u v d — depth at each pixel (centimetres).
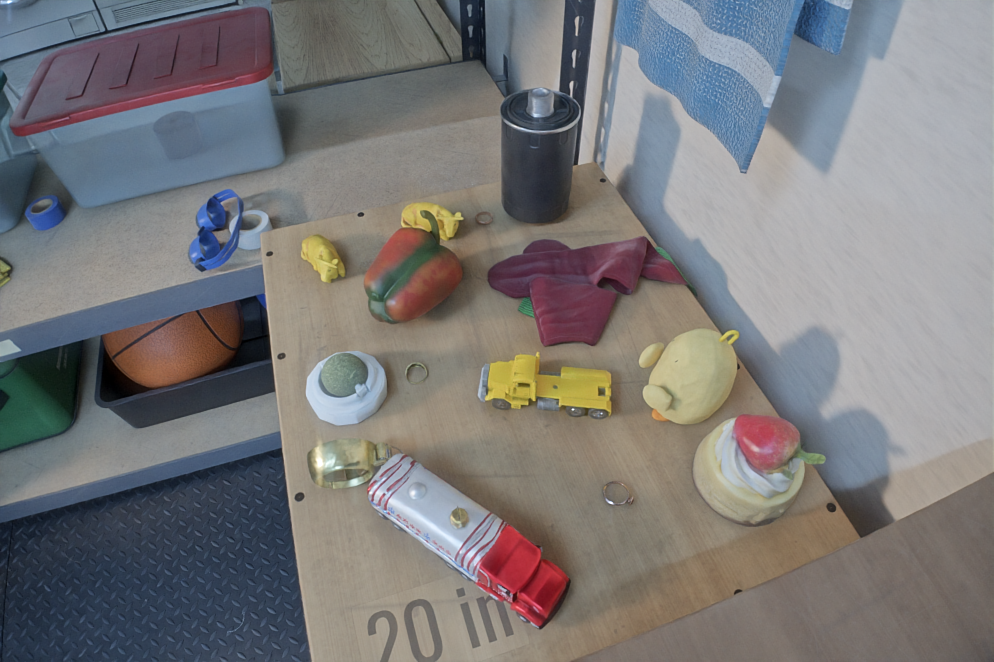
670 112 61.6
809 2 34.0
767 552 41.6
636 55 64.9
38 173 88.8
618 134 74.3
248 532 104.4
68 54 81.1
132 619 94.1
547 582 37.6
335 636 38.3
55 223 80.0
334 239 62.6
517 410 49.3
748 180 52.5
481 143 90.9
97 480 96.2
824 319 47.6
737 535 42.5
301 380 51.3
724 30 39.0
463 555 37.6
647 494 44.6
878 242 40.2
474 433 47.9
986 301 33.0
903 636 15.3
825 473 52.0
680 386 43.6
